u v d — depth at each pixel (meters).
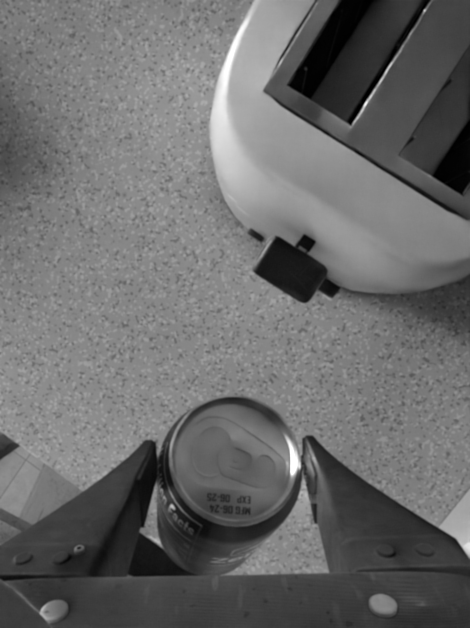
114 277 0.425
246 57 0.221
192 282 0.421
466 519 0.420
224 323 0.422
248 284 0.418
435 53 0.215
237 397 0.214
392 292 0.298
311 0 0.217
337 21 0.233
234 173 0.242
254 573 0.438
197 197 0.416
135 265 0.423
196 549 0.219
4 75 0.418
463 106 0.283
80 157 0.419
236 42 0.223
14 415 0.441
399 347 0.414
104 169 0.419
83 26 0.411
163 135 0.414
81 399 0.436
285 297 0.417
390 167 0.220
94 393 0.434
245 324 0.421
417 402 0.417
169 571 1.139
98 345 0.431
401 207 0.221
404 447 0.420
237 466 0.202
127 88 0.413
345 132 0.220
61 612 0.106
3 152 0.423
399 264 0.229
